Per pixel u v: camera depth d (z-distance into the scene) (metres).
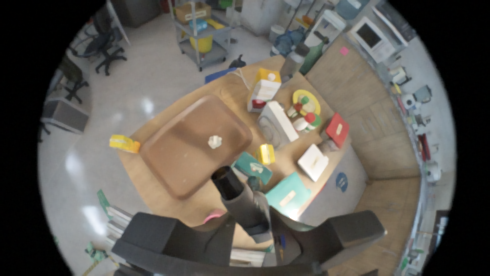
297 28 1.392
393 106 0.791
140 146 0.395
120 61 1.096
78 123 0.750
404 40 0.411
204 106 0.471
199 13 0.799
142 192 0.370
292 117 0.529
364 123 1.196
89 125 0.896
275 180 0.482
